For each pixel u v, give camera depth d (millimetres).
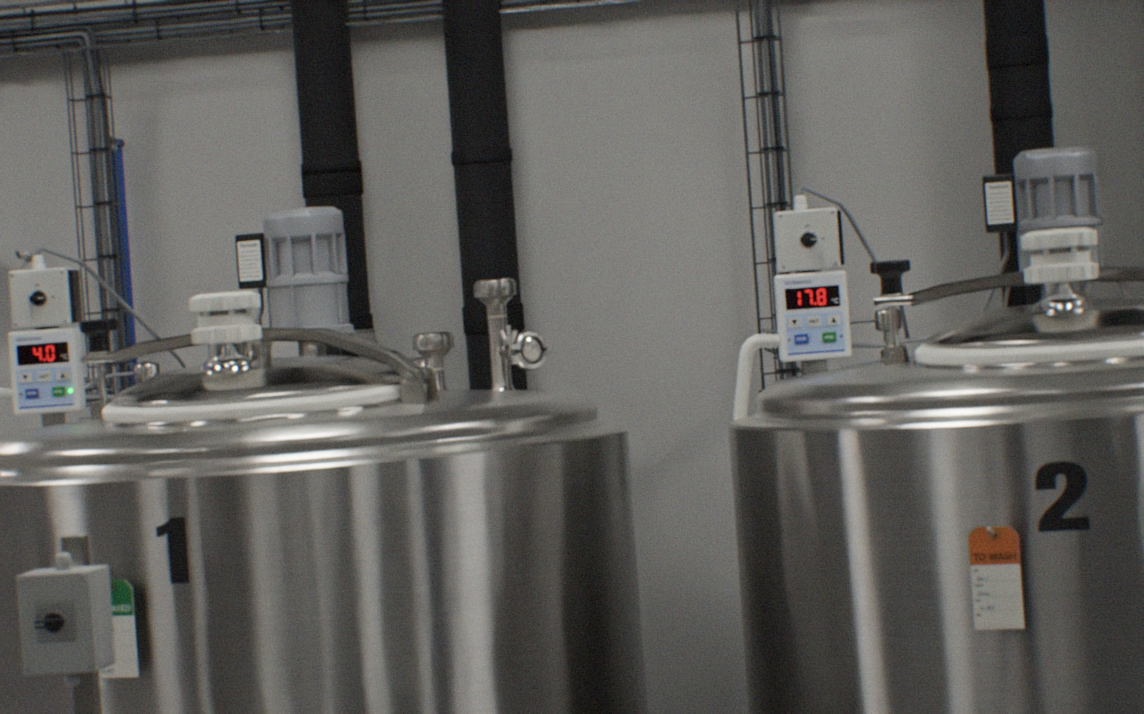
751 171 5405
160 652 4245
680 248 5430
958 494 4086
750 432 4407
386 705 4248
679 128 5423
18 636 4382
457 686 4292
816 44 5379
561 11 5450
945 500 4096
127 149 5588
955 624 4099
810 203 5391
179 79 5568
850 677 4219
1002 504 4060
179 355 5586
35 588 3800
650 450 5452
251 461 4258
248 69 5546
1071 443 4029
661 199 5433
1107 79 5300
